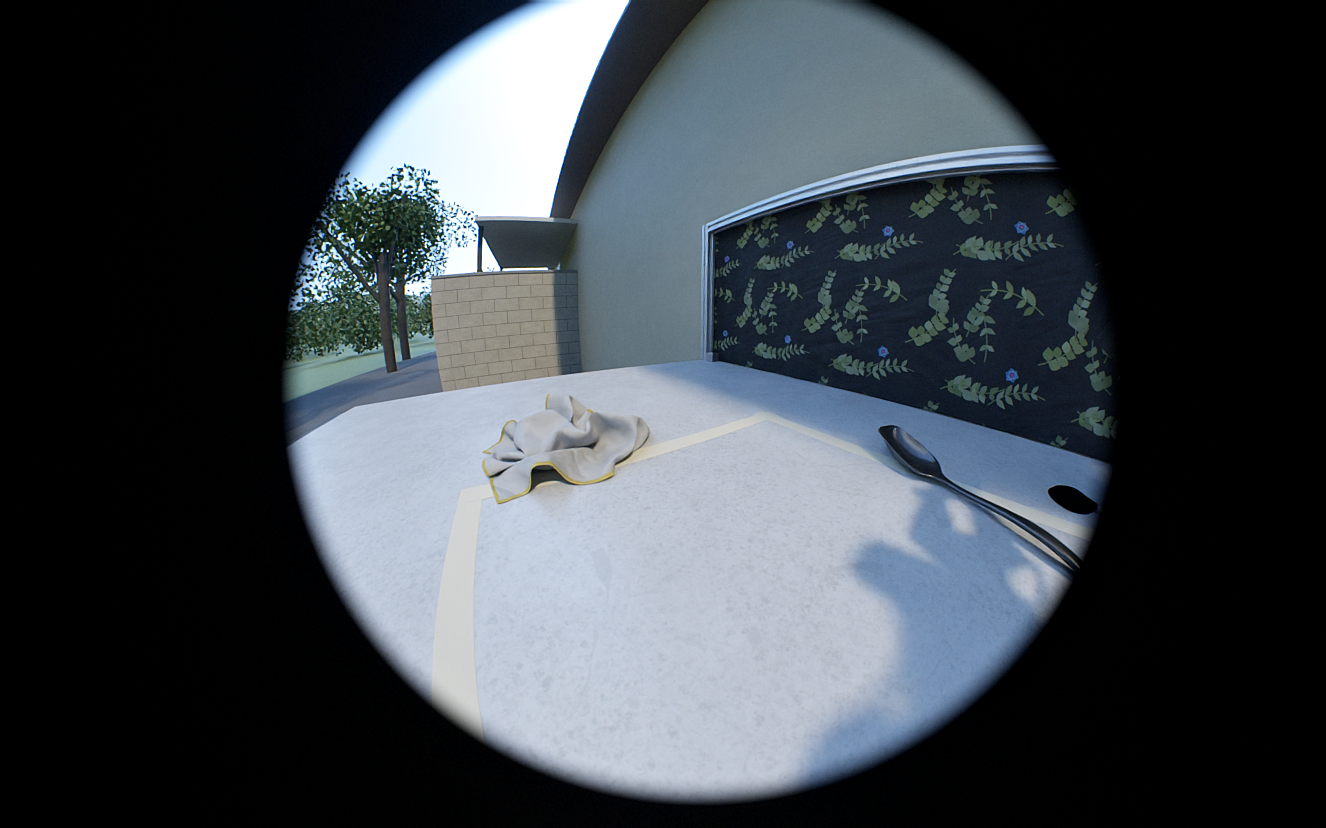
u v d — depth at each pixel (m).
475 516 0.165
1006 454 0.237
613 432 0.314
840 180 0.473
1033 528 0.096
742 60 0.649
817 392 0.597
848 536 0.169
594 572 0.140
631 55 1.054
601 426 0.311
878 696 0.055
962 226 0.318
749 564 0.154
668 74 1.089
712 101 0.863
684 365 0.934
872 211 0.468
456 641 0.066
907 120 0.348
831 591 0.124
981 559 0.108
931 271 0.398
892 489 0.219
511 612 0.097
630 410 0.462
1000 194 0.229
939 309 0.403
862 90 0.393
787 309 0.744
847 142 0.501
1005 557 0.099
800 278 0.683
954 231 0.335
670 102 1.132
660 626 0.108
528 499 0.203
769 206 0.662
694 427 0.394
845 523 0.184
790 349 0.756
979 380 0.351
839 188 0.481
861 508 0.200
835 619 0.104
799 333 0.719
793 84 0.543
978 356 0.349
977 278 0.323
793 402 0.520
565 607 0.110
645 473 0.268
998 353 0.310
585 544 0.164
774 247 0.737
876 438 0.340
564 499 0.212
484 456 0.263
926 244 0.391
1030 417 0.266
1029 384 0.265
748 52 0.609
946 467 0.240
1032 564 0.080
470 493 0.191
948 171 0.282
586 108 1.600
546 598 0.113
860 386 0.590
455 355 2.876
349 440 0.211
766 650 0.093
